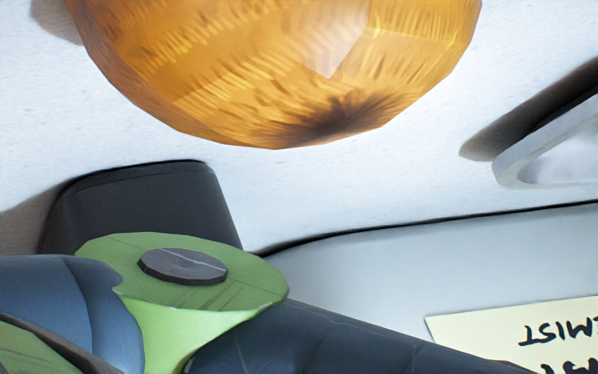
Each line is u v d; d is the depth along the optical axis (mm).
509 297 412
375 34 221
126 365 108
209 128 234
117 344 108
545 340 407
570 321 413
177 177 324
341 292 399
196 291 112
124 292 109
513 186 371
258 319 111
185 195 323
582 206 439
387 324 396
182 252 117
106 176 322
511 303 411
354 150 350
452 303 405
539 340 407
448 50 233
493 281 413
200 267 115
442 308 404
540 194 424
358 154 353
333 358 108
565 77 337
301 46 219
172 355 110
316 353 109
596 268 426
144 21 223
